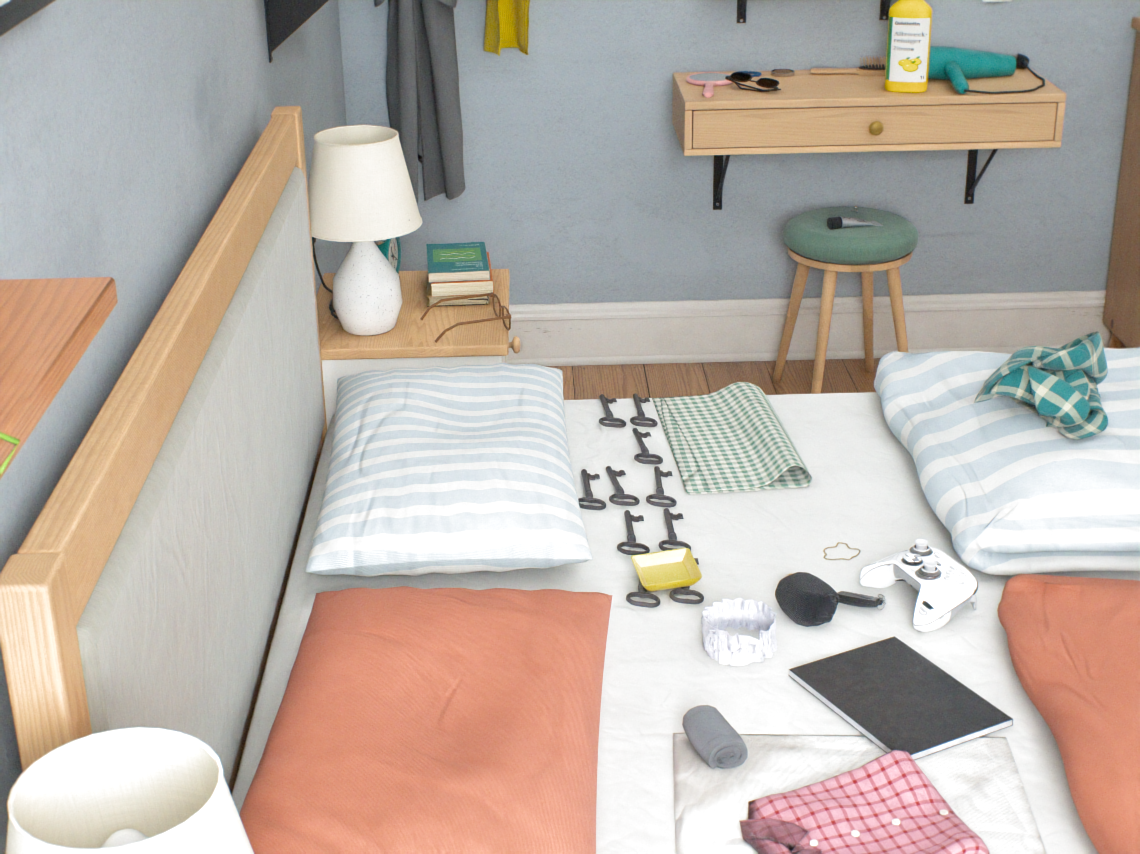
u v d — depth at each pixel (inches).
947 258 175.92
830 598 88.87
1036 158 171.91
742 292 176.80
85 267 68.74
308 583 94.63
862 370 176.02
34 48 62.40
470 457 98.39
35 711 54.02
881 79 162.73
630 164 170.99
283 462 99.59
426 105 166.88
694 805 75.02
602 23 165.28
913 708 81.20
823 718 81.43
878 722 80.13
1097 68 168.39
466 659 79.51
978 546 92.91
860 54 167.18
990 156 164.28
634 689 84.03
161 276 82.76
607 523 100.93
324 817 67.79
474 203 172.17
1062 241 175.53
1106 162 172.28
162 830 53.70
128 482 63.54
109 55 73.58
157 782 52.40
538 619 82.41
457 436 102.18
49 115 64.13
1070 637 82.08
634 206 172.76
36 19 62.75
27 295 43.64
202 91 94.39
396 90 165.69
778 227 174.08
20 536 59.22
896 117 156.34
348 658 78.54
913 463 108.03
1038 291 177.66
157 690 65.55
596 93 168.01
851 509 102.15
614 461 109.10
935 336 178.69
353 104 167.78
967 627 89.08
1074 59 167.97
